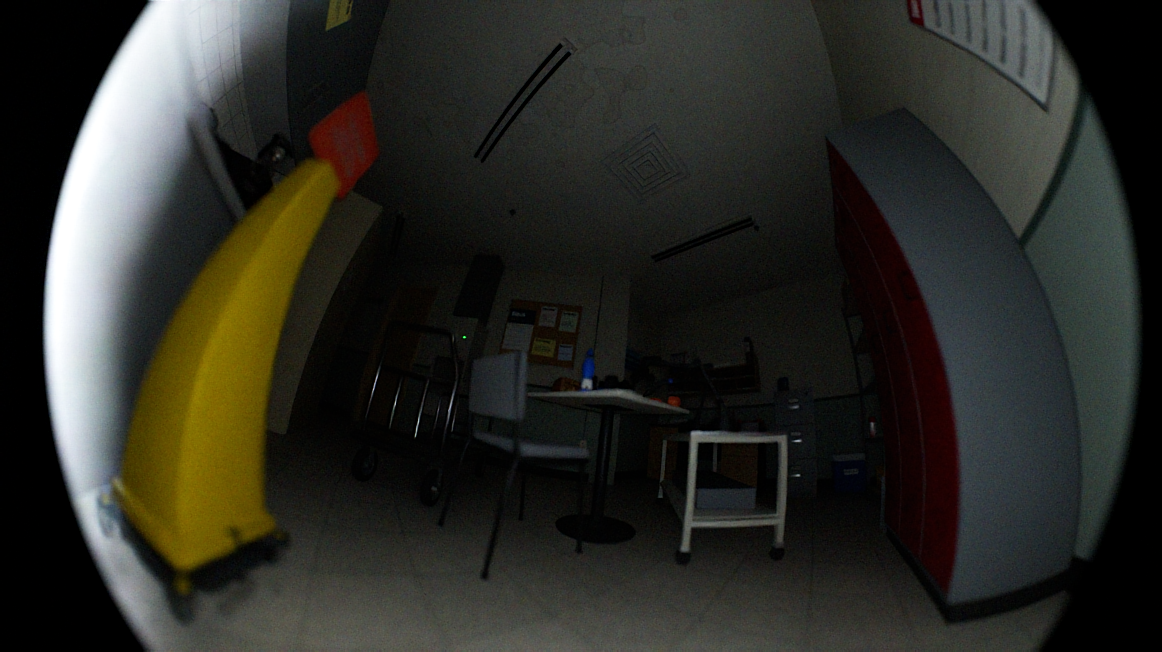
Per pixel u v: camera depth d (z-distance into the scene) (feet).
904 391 1.967
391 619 0.947
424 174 6.778
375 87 3.860
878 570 1.354
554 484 7.290
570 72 4.144
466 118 5.145
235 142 1.257
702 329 12.437
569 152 6.129
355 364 9.751
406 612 1.085
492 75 4.156
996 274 0.725
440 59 3.621
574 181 7.034
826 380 7.585
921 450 1.438
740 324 11.041
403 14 2.452
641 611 1.691
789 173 5.373
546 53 3.749
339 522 1.832
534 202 7.924
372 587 1.175
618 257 10.187
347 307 6.802
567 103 4.844
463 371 8.609
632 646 1.213
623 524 4.227
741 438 3.219
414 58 3.458
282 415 3.440
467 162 6.463
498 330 10.520
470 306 9.833
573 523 4.004
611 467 8.512
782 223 7.015
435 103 4.641
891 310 2.171
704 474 5.001
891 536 1.836
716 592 1.920
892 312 2.149
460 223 9.012
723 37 2.967
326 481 2.610
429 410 8.004
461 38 3.264
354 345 10.129
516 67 4.021
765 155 5.143
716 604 1.699
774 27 2.449
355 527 1.910
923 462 1.358
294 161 2.300
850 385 6.853
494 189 7.457
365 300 11.104
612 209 7.913
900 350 2.037
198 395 0.470
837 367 7.408
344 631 0.626
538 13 2.953
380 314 10.807
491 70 4.042
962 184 0.978
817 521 3.521
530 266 11.430
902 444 1.954
